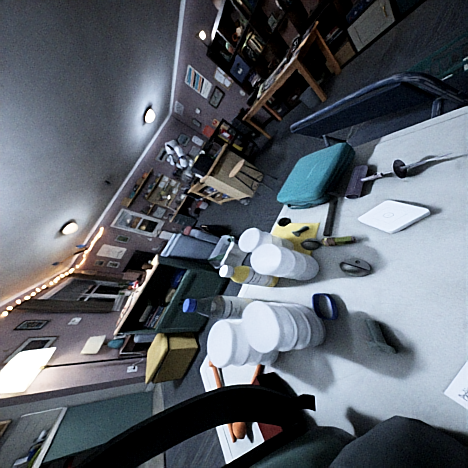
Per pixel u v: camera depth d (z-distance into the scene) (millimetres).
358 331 228
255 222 1909
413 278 211
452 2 1180
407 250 229
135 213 4335
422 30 1282
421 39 1244
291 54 1839
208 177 2066
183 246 1786
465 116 252
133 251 4459
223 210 3159
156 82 2722
